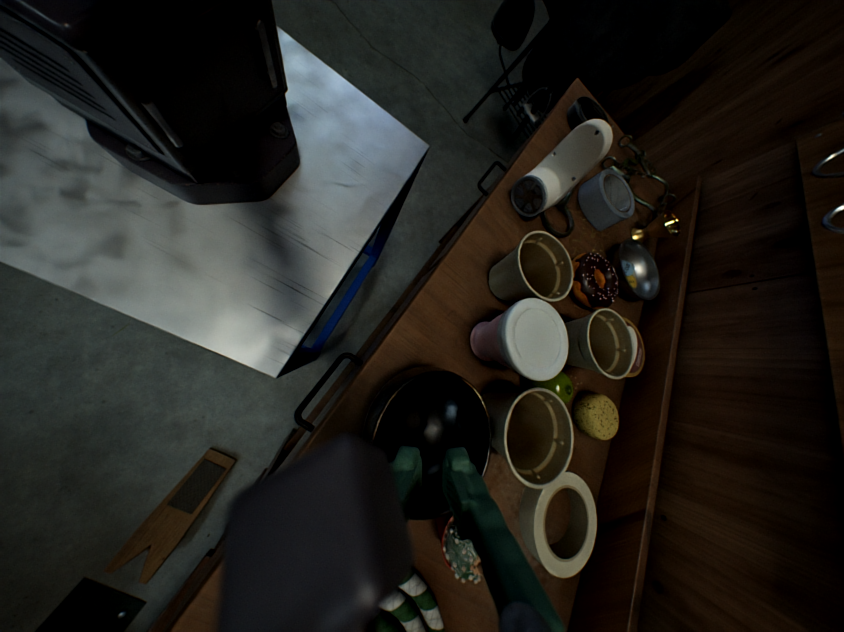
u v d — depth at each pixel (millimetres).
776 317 351
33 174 283
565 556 295
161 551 706
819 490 243
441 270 335
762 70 733
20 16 160
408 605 230
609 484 357
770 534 249
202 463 806
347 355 371
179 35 202
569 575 287
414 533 256
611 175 480
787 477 262
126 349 813
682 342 427
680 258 507
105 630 680
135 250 304
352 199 429
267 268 356
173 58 206
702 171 660
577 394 385
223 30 229
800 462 262
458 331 326
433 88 1623
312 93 442
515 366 234
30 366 728
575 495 327
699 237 536
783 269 381
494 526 118
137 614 709
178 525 738
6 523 657
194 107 243
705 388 363
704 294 450
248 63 269
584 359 312
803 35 689
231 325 325
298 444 353
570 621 300
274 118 360
